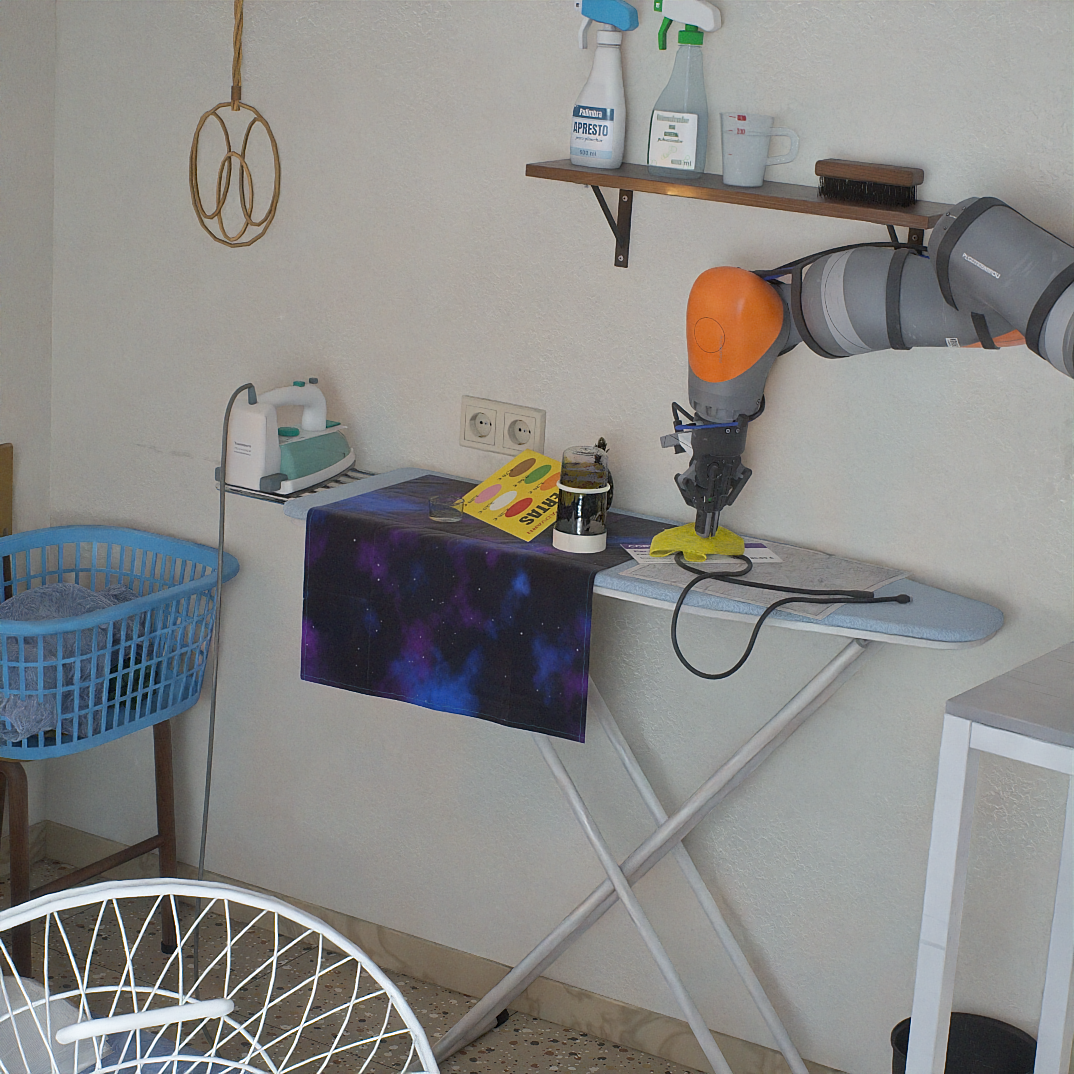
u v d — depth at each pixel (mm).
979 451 3486
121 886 1314
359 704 4142
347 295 3999
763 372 3383
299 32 3951
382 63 3881
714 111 3600
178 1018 1261
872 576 3449
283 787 4262
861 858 3705
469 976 4114
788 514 3660
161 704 4050
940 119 3424
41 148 4233
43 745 3773
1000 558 3500
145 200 4178
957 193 3432
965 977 3652
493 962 4088
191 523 4258
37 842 4543
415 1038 1417
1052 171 3356
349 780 4184
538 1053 3937
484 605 3477
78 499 4382
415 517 3608
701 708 3800
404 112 3877
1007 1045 3563
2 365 4249
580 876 3975
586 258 3757
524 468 3684
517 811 4015
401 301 3946
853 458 3589
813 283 3245
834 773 3702
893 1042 3483
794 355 3607
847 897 3730
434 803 4100
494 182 3816
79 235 4267
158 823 4157
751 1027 3861
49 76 4217
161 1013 1257
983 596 3524
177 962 4179
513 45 3753
